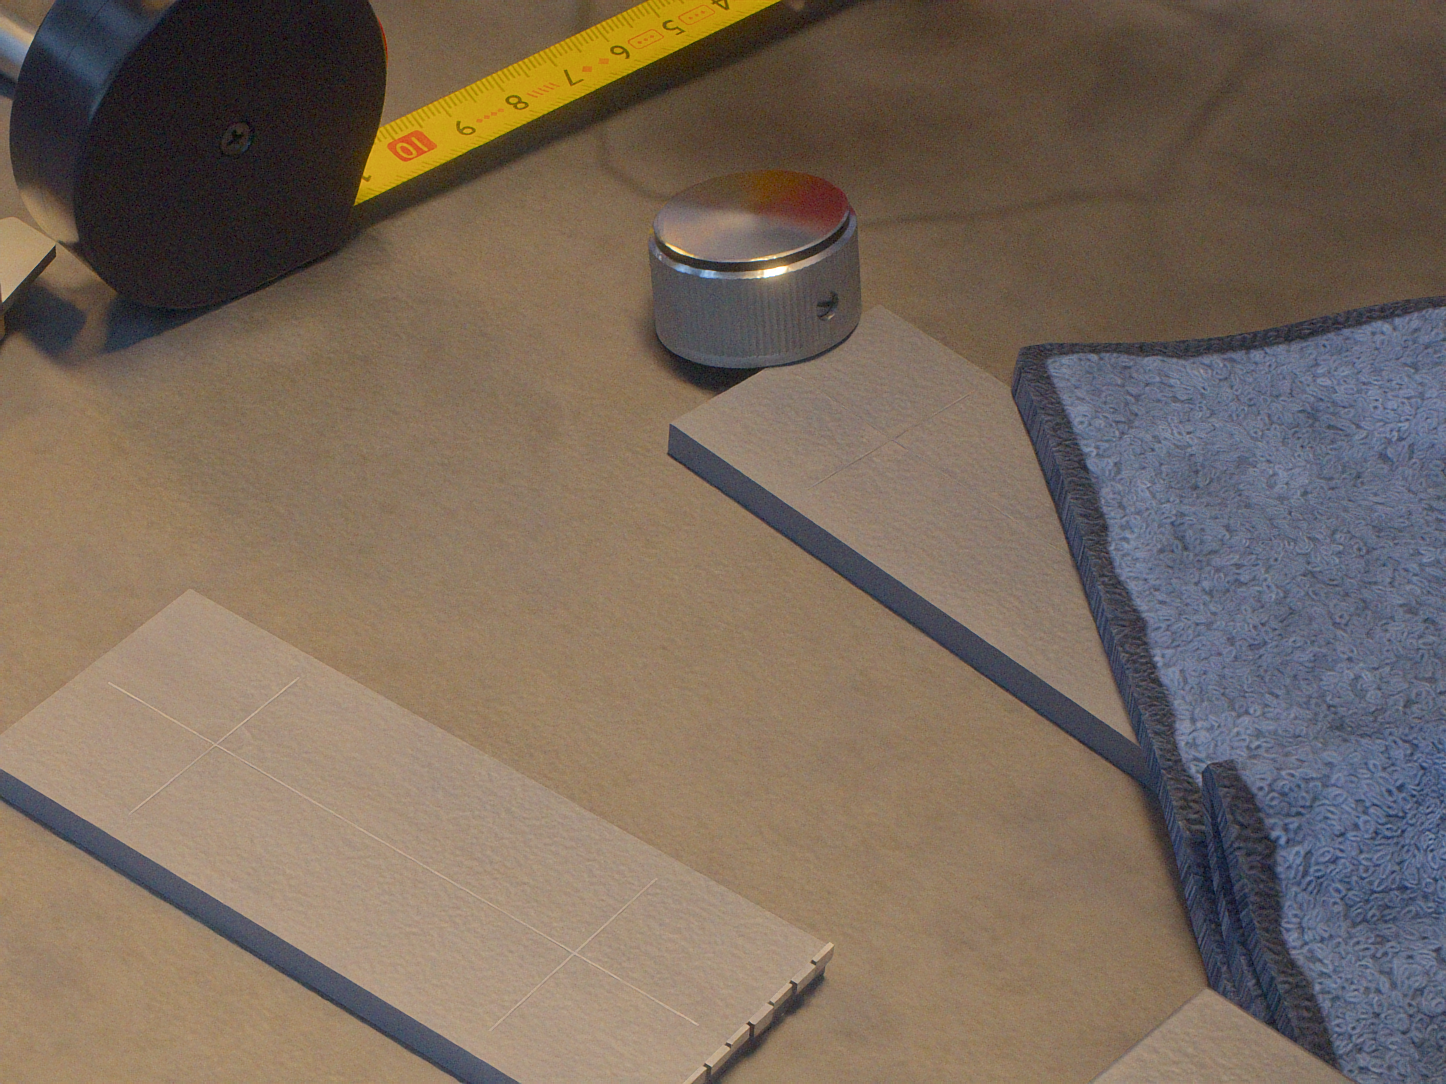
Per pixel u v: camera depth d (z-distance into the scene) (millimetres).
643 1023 425
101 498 498
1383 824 423
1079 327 518
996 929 441
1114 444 486
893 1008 433
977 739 463
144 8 487
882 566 477
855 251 504
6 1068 430
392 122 545
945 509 485
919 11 571
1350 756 425
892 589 477
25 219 541
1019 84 557
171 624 473
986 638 468
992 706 467
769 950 433
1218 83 556
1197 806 441
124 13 488
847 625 477
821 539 484
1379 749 424
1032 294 523
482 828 447
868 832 452
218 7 490
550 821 448
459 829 447
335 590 484
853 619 478
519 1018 426
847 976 436
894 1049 429
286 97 508
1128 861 448
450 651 476
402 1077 428
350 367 516
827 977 436
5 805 459
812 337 504
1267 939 420
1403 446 487
